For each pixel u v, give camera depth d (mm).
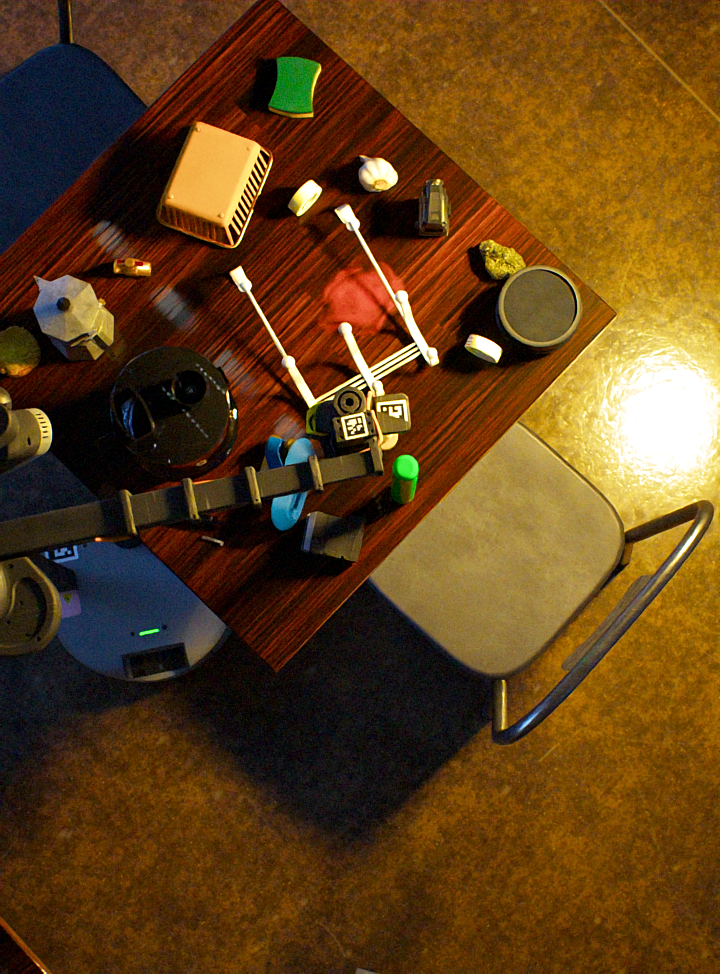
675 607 3616
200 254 2923
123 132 2949
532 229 3706
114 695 3596
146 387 2728
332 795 3573
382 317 2911
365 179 2887
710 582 3622
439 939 3540
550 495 3188
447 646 3154
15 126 3269
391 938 3540
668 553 3628
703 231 3706
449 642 3155
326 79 2958
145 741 3586
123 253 2924
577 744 3584
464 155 3725
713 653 3605
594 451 3653
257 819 3568
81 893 3550
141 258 2923
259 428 2890
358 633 3611
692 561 3626
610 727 3588
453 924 3543
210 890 3551
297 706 3594
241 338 2907
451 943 3539
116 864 3557
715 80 3744
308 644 3608
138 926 3543
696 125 3732
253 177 2938
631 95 3740
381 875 3555
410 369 2901
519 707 3593
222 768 3579
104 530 2449
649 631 3610
